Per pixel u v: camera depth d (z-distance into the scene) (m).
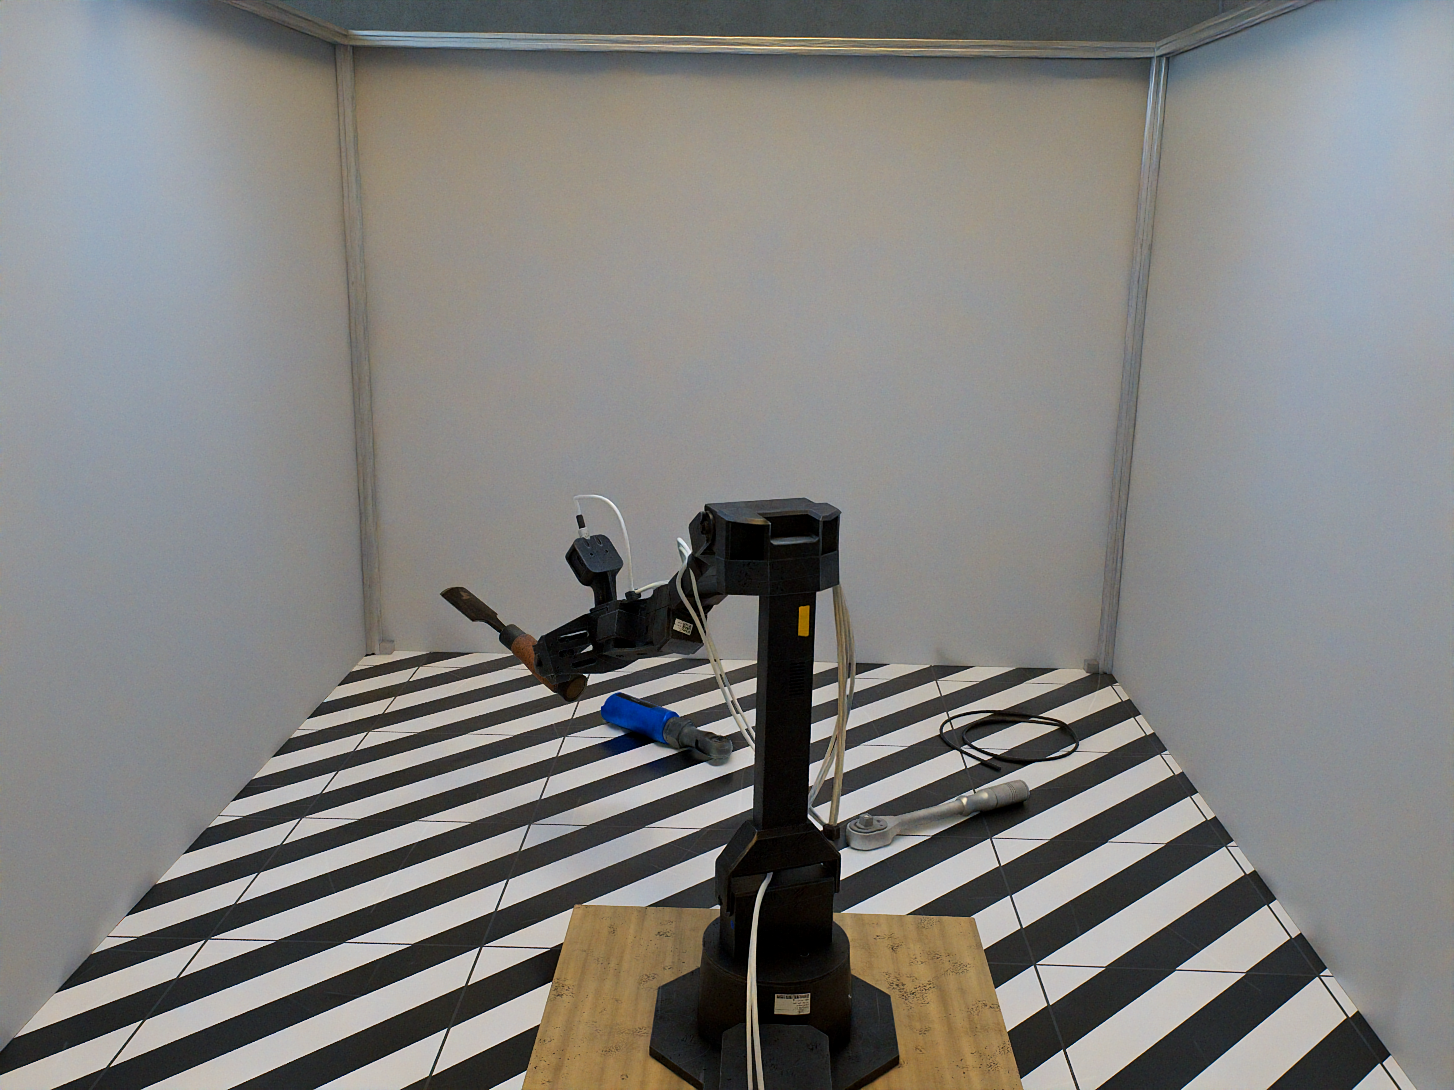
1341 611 1.271
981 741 1.815
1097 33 4.587
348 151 1.942
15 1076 1.098
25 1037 1.148
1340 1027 1.194
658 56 1.912
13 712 1.130
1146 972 1.272
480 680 2.012
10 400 1.114
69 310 1.204
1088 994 1.234
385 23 4.691
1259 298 1.503
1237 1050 1.158
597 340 2.011
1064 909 1.383
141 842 1.369
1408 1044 1.127
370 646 2.117
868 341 1.999
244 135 1.588
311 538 1.850
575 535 2.084
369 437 2.039
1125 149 1.923
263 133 1.647
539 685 1.995
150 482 1.367
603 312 2.000
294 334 1.766
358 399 2.023
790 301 1.988
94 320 1.248
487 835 1.520
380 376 2.034
